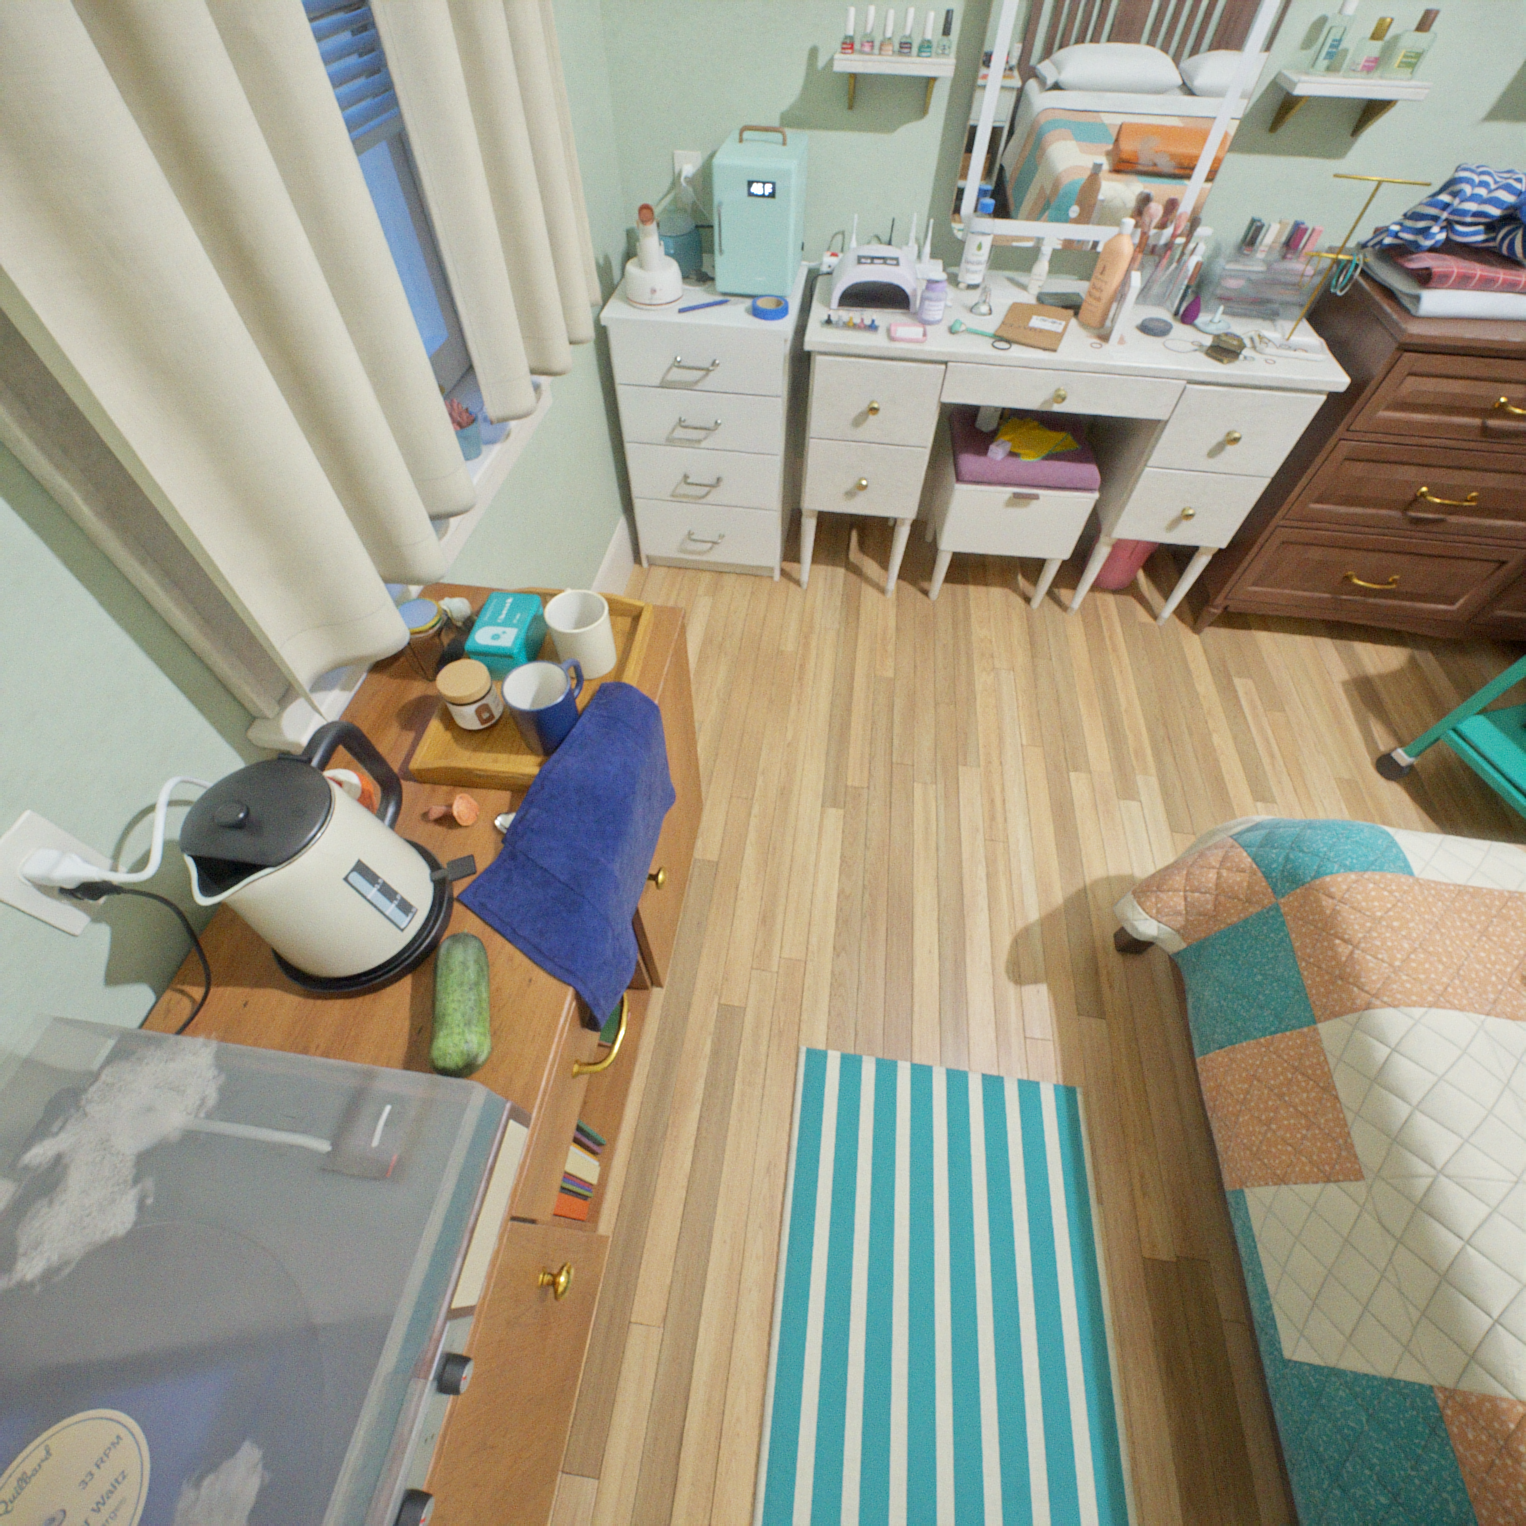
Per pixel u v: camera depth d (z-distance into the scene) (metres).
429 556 0.849
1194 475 1.708
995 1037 1.409
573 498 1.714
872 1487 1.026
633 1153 1.279
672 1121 1.311
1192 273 1.604
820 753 1.824
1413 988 0.880
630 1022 1.234
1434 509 1.696
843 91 1.584
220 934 0.747
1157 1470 1.044
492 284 0.961
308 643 0.750
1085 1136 1.302
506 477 1.357
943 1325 1.137
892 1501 1.018
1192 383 1.557
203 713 0.745
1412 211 1.438
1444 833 1.707
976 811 1.725
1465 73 1.435
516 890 0.776
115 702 0.650
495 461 1.157
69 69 0.415
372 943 0.674
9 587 0.554
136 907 0.695
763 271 1.635
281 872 0.566
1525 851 1.009
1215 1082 1.089
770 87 1.595
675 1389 1.090
